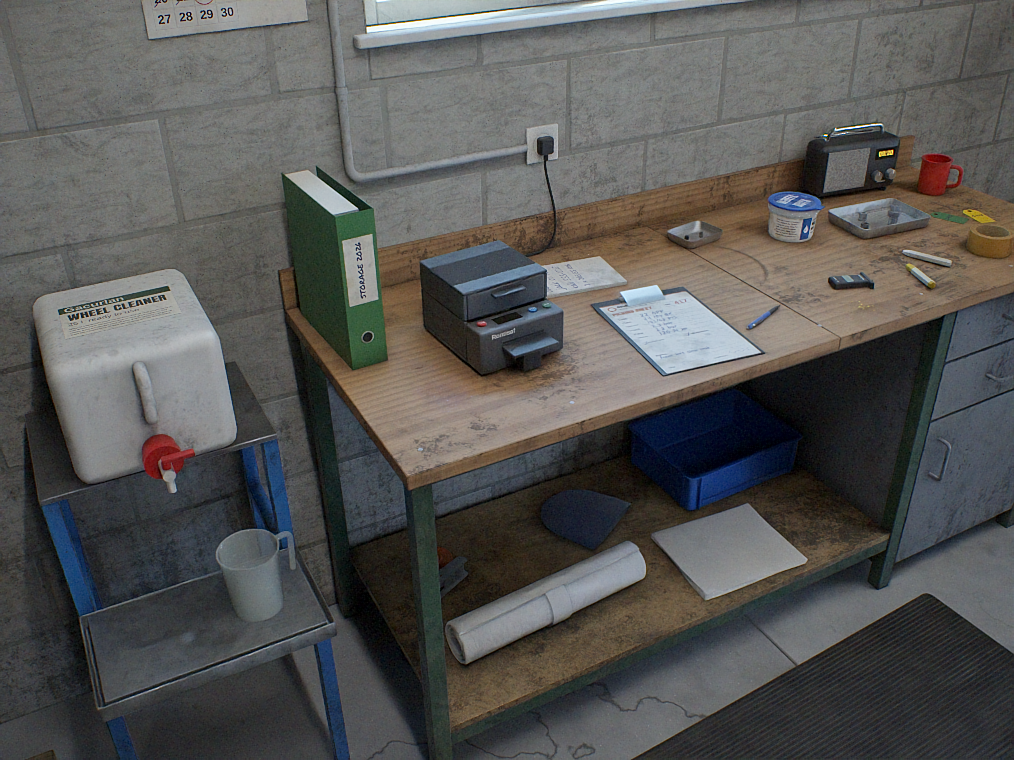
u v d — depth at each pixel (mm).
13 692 2217
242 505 2286
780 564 2367
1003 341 2327
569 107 2219
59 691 2277
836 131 2536
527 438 1654
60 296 1795
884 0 2525
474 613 2123
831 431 2600
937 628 2448
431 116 2065
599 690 2307
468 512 2584
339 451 2349
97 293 1803
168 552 2246
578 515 2535
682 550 2416
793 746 2151
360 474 2411
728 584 2308
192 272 1970
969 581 2599
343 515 2361
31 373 1904
